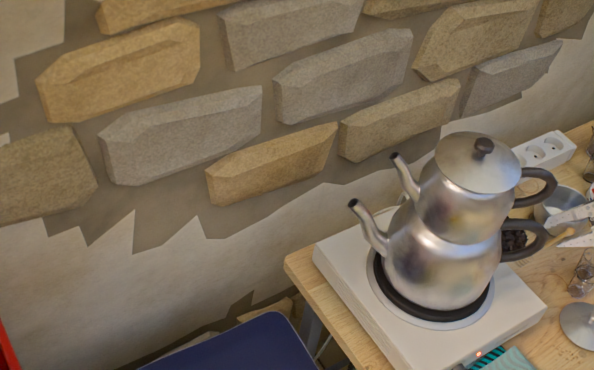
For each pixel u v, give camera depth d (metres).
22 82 0.800
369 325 1.095
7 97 0.801
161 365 1.114
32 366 1.165
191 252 1.195
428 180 0.966
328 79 1.066
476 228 0.954
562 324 1.167
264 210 1.243
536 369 1.096
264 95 1.048
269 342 1.159
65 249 1.010
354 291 1.104
